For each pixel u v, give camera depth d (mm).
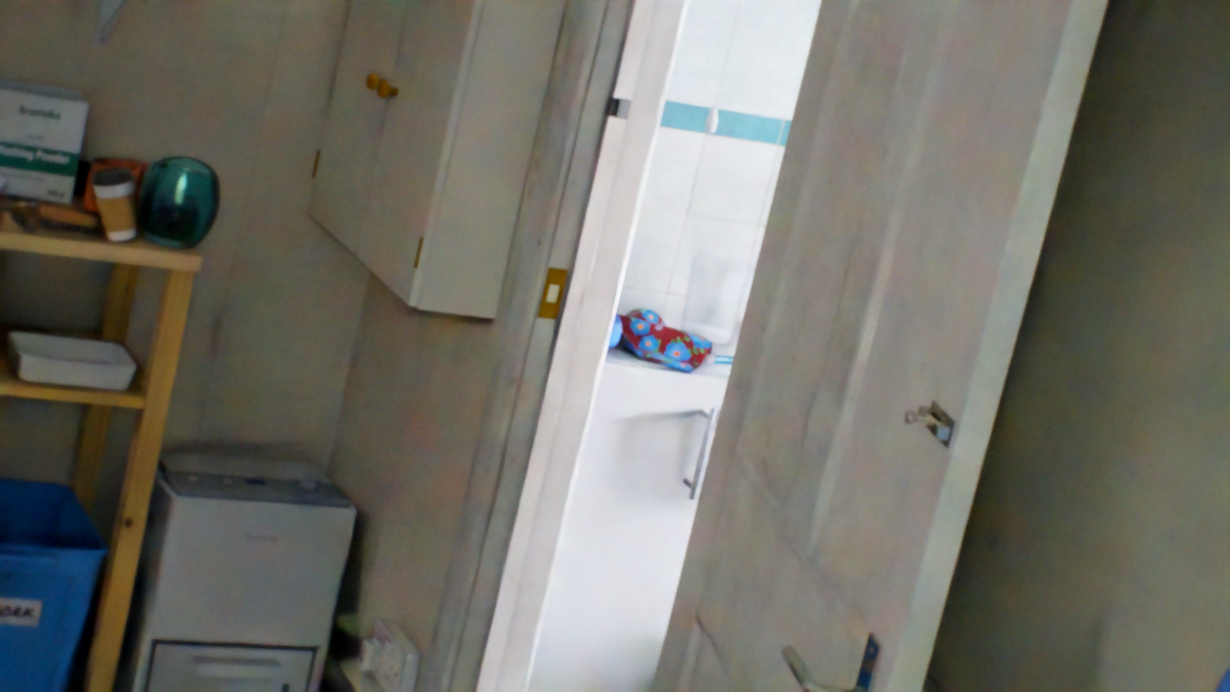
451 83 4342
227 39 4775
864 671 2866
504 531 4417
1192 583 2799
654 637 5022
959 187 2886
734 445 3469
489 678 4474
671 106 5122
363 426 4950
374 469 4878
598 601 4954
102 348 4604
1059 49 2657
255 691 4775
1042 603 3028
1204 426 2809
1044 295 3089
